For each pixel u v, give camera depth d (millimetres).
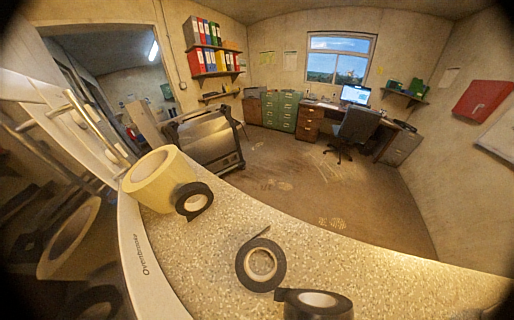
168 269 66
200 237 104
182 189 103
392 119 1079
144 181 91
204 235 107
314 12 802
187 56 887
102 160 82
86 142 58
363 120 817
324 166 1324
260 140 1959
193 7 576
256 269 78
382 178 994
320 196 985
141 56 1173
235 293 58
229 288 62
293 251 91
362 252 70
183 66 925
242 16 1038
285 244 98
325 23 854
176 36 661
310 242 96
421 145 645
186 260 79
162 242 90
